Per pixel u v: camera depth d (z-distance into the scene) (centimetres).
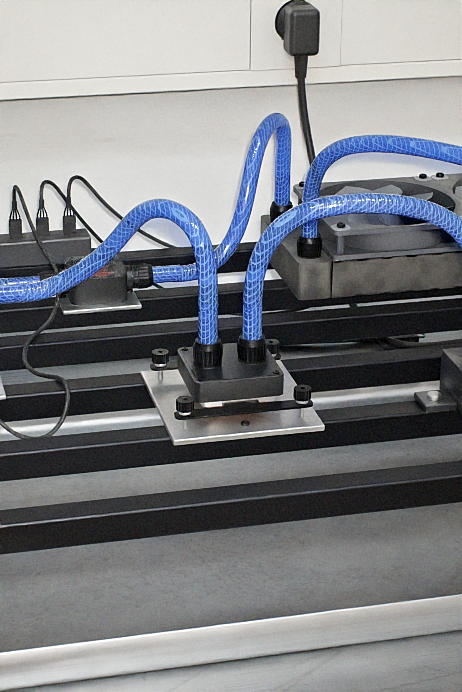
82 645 102.4
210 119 149.2
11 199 147.6
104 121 146.9
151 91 140.4
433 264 129.7
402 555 117.8
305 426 106.9
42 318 126.8
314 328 124.8
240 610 110.9
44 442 105.3
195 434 105.7
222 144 150.4
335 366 116.8
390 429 109.8
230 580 114.4
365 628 107.0
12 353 119.7
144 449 106.0
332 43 142.6
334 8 141.4
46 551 117.8
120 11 137.2
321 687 103.3
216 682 103.7
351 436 109.3
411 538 120.0
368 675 104.6
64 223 134.7
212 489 99.7
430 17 143.9
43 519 96.2
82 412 113.4
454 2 143.9
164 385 112.5
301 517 100.2
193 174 150.8
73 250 134.7
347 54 143.4
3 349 119.5
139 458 106.2
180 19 138.7
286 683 103.7
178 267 137.7
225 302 130.0
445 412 110.4
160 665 104.3
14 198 132.9
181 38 139.3
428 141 155.1
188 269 138.0
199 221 152.8
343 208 133.2
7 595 112.4
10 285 134.8
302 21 138.2
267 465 130.3
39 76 137.7
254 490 99.7
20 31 135.9
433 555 117.8
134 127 147.8
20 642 107.2
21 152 146.2
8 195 147.4
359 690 103.1
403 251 128.6
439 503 102.2
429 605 107.5
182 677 104.2
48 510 97.2
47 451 104.4
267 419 107.8
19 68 137.1
